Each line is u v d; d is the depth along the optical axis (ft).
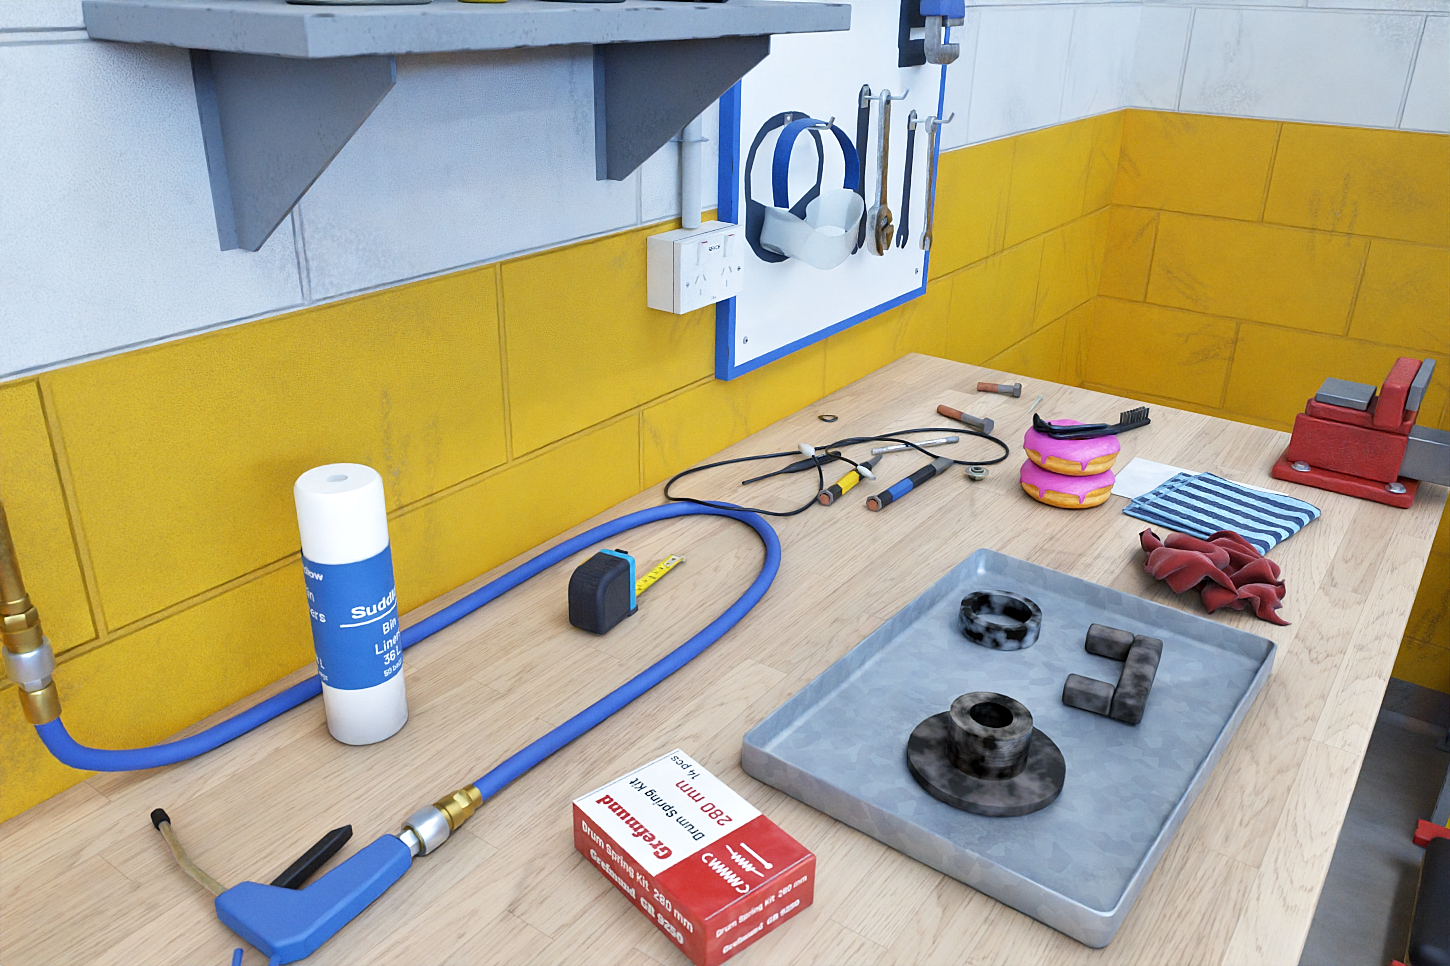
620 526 3.925
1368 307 7.323
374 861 2.388
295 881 2.373
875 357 5.600
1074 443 4.127
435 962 2.235
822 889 2.434
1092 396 5.341
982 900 2.415
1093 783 2.758
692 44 3.320
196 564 2.813
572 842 2.549
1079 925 2.292
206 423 2.740
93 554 2.591
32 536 2.469
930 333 6.065
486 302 3.387
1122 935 2.335
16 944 2.254
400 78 2.944
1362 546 3.974
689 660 3.207
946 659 3.245
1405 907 6.424
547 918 2.344
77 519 2.541
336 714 2.810
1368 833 6.978
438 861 2.486
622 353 3.974
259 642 3.026
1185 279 7.923
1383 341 7.336
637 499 4.202
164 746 2.709
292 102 2.398
